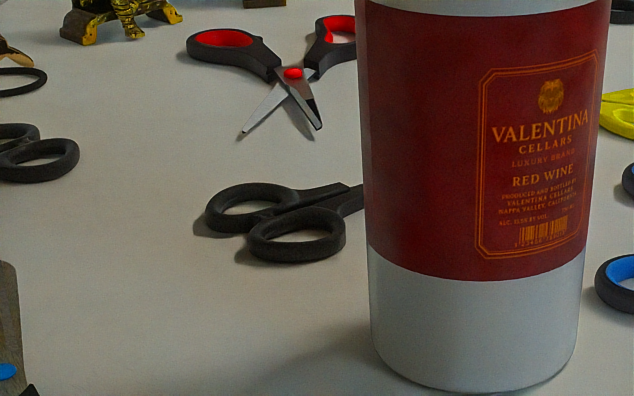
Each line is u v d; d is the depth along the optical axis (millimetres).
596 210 535
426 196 371
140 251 511
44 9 889
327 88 701
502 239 373
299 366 423
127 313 462
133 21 805
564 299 396
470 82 350
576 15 348
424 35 348
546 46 347
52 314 463
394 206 382
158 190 571
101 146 627
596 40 360
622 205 539
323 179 577
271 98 671
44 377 422
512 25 341
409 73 357
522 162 362
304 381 414
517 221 371
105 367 427
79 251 513
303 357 428
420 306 391
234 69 740
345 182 573
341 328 446
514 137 357
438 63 350
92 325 454
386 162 378
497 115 354
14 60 749
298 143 622
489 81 349
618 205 539
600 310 453
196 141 629
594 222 523
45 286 485
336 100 681
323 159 600
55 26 845
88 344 442
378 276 404
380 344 416
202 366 425
